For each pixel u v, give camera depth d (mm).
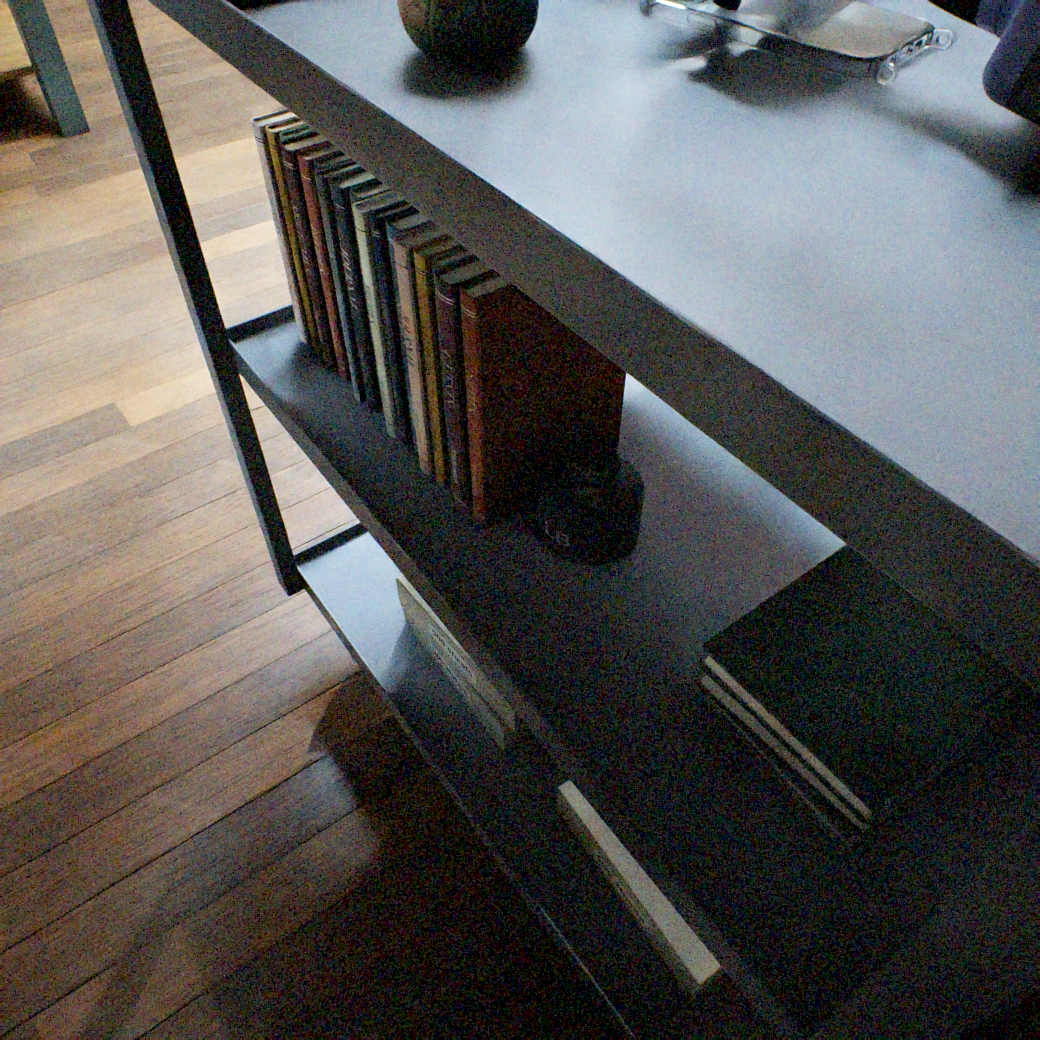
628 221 356
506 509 707
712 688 585
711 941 500
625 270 332
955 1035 294
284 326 893
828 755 515
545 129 412
